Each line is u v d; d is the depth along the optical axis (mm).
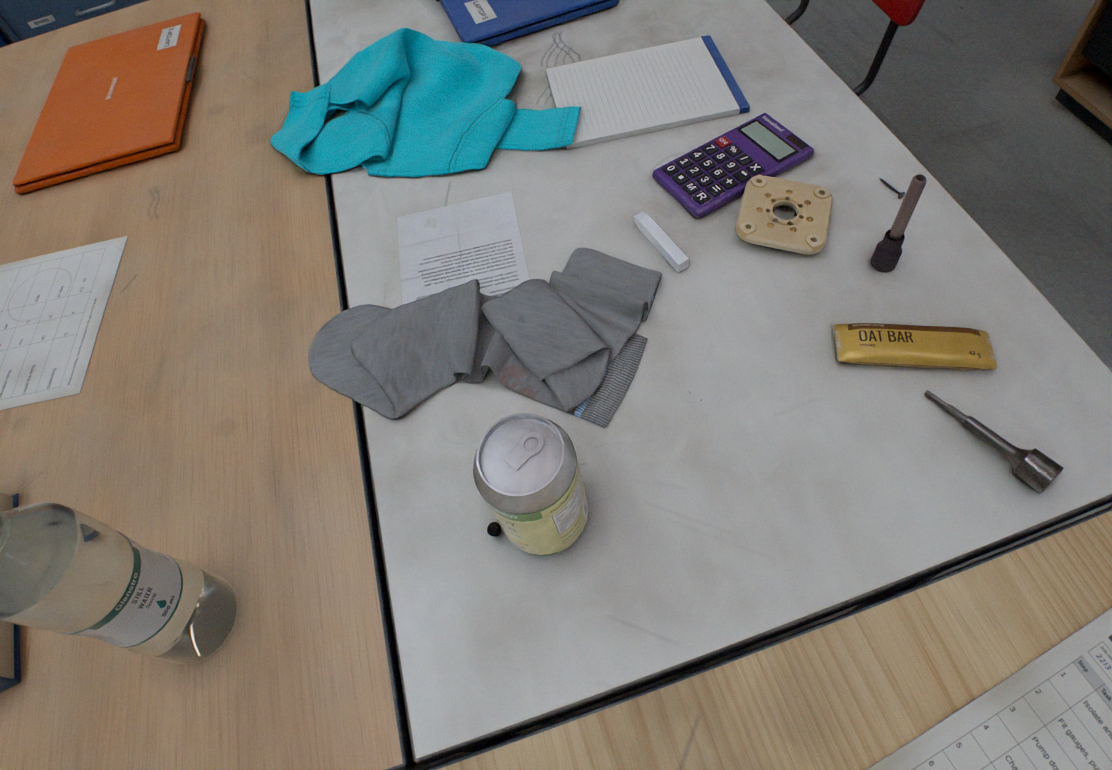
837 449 488
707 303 574
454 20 842
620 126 706
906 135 1697
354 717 423
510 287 609
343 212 692
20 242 732
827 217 593
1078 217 1489
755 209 605
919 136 1690
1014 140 1647
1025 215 1509
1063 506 445
